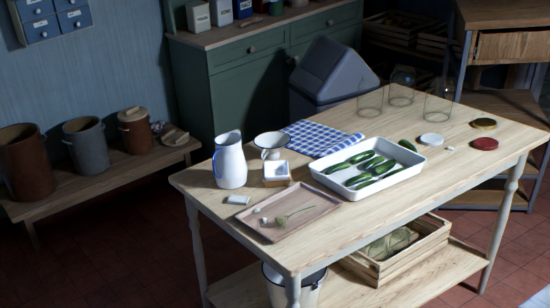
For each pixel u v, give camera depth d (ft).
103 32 10.161
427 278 7.281
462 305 7.673
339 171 6.134
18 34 9.254
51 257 10.176
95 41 10.173
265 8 10.683
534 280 7.825
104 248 10.138
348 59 8.578
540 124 8.215
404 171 5.657
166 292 8.890
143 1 10.235
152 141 10.823
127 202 11.309
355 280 7.471
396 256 7.092
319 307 7.175
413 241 7.867
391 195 5.630
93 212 11.207
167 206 10.945
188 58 10.402
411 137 6.507
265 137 6.652
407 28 11.474
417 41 10.819
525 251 8.328
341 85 8.823
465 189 6.073
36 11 8.749
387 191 5.698
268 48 10.350
